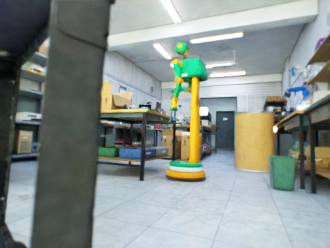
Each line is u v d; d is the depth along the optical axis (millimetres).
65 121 186
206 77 2262
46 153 174
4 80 603
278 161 1816
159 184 1869
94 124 205
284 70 6730
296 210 1273
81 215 193
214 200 1427
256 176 2480
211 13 3968
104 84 2252
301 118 1928
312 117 1711
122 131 6161
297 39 4850
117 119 2838
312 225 1047
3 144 596
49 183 175
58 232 178
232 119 10440
